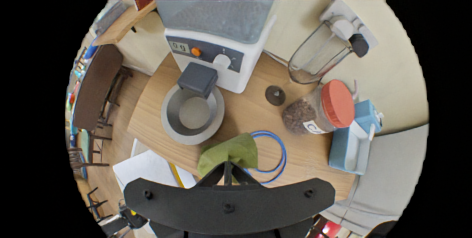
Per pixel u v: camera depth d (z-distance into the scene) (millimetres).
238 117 256
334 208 450
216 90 222
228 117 252
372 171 321
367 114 194
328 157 283
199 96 243
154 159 313
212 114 227
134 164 284
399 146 165
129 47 435
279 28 233
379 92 201
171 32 112
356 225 197
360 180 383
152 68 762
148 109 217
